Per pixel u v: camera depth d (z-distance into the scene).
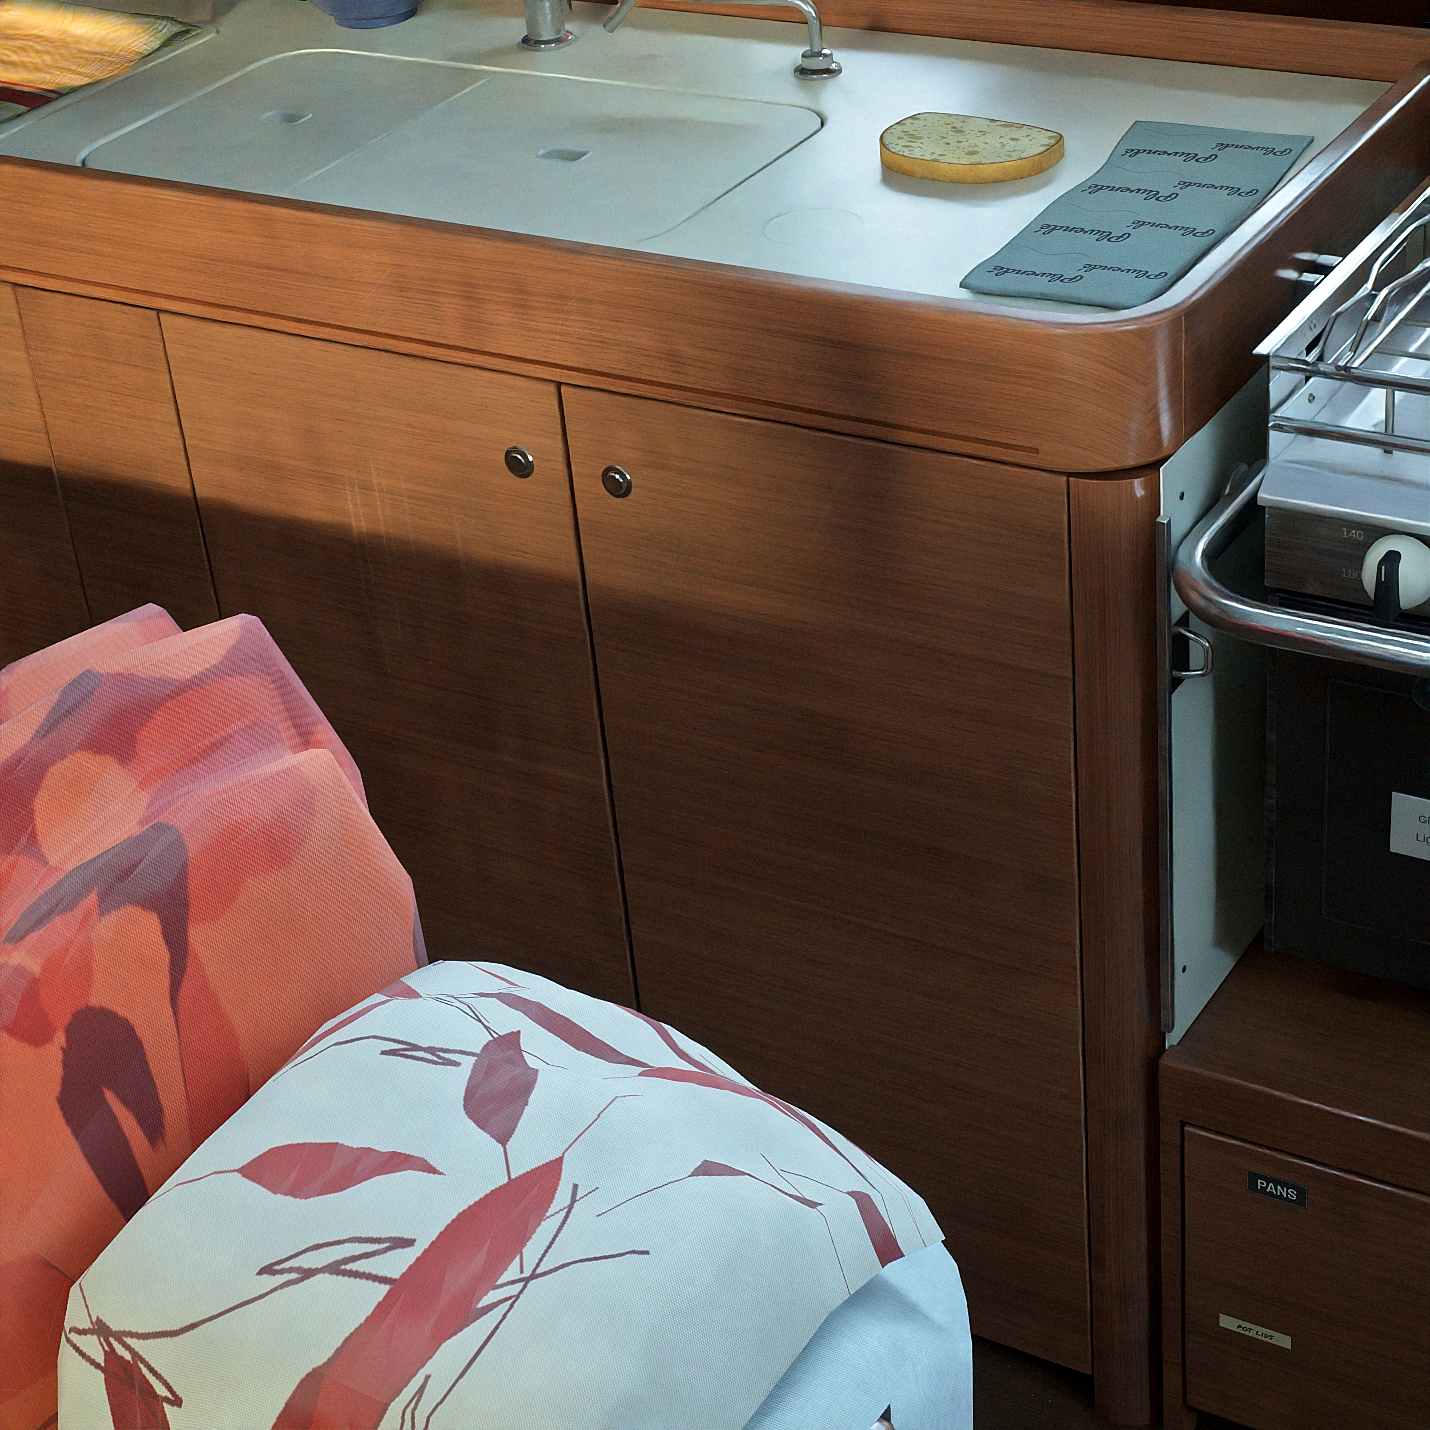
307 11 2.496
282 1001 1.301
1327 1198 1.954
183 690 1.308
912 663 1.919
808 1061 2.170
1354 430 1.740
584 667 2.091
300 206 2.018
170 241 2.096
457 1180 1.142
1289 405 1.781
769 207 1.989
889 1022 2.101
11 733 1.241
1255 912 2.087
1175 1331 2.102
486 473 2.047
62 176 2.126
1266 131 2.029
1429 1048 1.972
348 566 2.175
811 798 2.032
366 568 2.165
